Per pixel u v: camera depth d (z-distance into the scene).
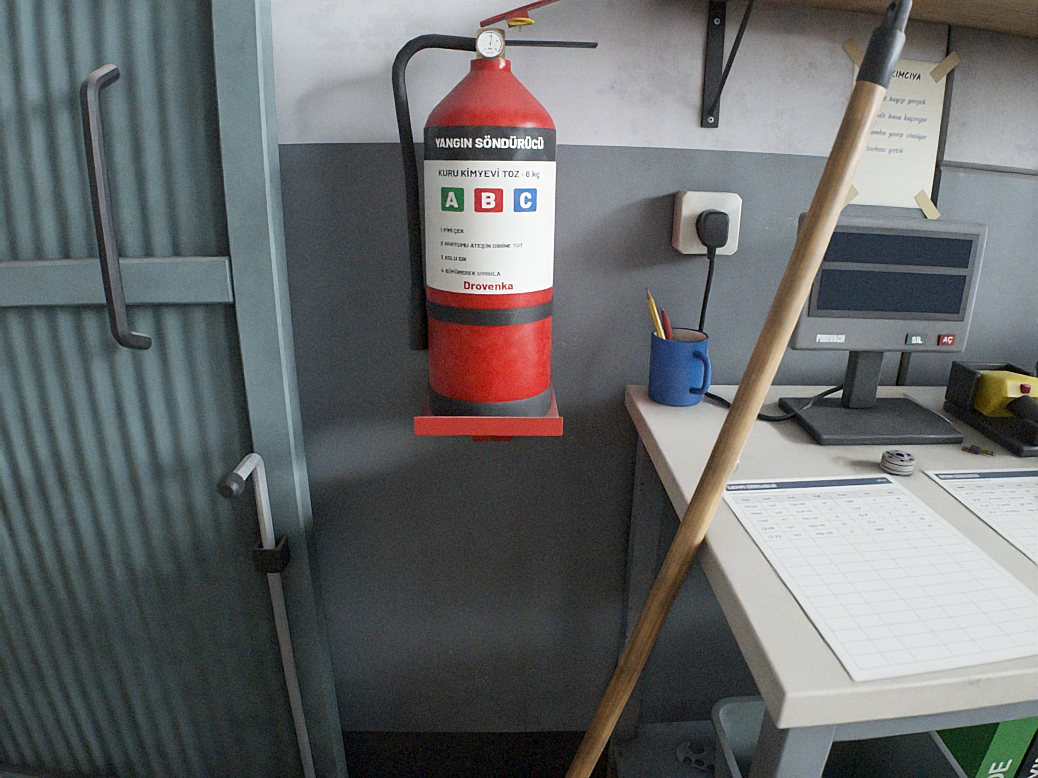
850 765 0.897
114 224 0.818
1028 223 0.949
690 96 0.880
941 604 0.490
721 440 0.561
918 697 0.416
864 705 0.415
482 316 0.776
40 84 0.754
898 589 0.511
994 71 0.873
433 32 0.843
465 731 1.239
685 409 0.897
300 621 0.995
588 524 1.093
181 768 1.138
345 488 1.057
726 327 0.990
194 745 1.118
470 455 1.045
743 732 0.872
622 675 0.638
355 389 1.003
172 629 1.025
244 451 0.926
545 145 0.745
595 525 1.094
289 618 0.993
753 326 0.991
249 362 0.857
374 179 0.903
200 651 1.041
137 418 0.907
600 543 1.106
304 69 0.851
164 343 0.869
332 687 1.082
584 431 1.038
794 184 0.923
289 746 1.115
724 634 1.181
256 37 0.728
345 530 1.083
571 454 1.050
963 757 0.835
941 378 1.030
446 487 1.062
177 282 0.820
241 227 0.800
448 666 1.183
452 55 0.853
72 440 0.915
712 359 1.006
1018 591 0.501
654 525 1.006
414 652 1.170
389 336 0.978
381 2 0.828
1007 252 0.963
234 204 0.790
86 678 1.058
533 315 0.798
